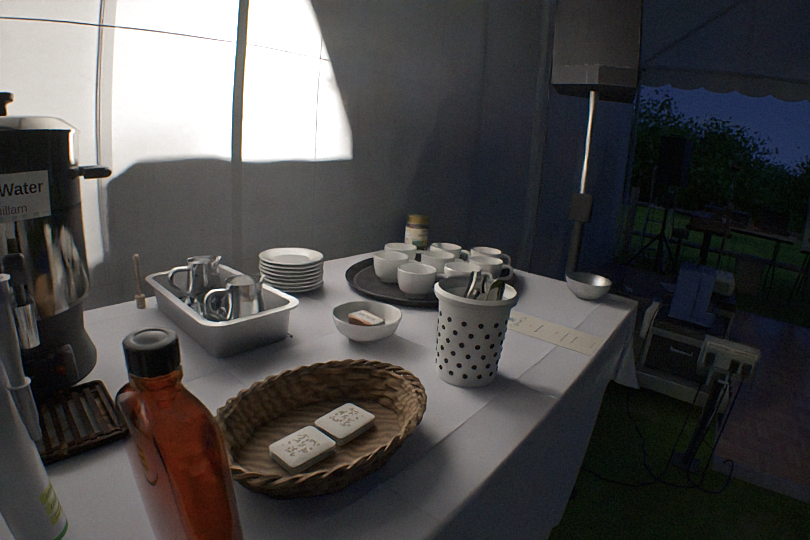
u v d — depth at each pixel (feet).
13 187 1.208
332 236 4.486
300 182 3.978
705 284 5.390
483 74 5.896
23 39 1.914
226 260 3.574
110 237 2.752
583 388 2.217
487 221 6.973
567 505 4.133
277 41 3.345
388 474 1.339
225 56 3.058
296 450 1.329
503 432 1.595
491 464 1.408
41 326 1.432
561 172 9.233
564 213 10.006
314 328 2.456
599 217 12.878
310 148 3.959
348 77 4.080
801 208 40.798
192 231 3.270
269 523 1.085
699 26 10.250
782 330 9.461
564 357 2.266
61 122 1.392
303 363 2.042
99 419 1.352
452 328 1.860
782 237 11.794
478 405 1.780
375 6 4.079
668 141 12.211
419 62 4.800
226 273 2.738
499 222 7.370
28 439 0.805
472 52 5.581
